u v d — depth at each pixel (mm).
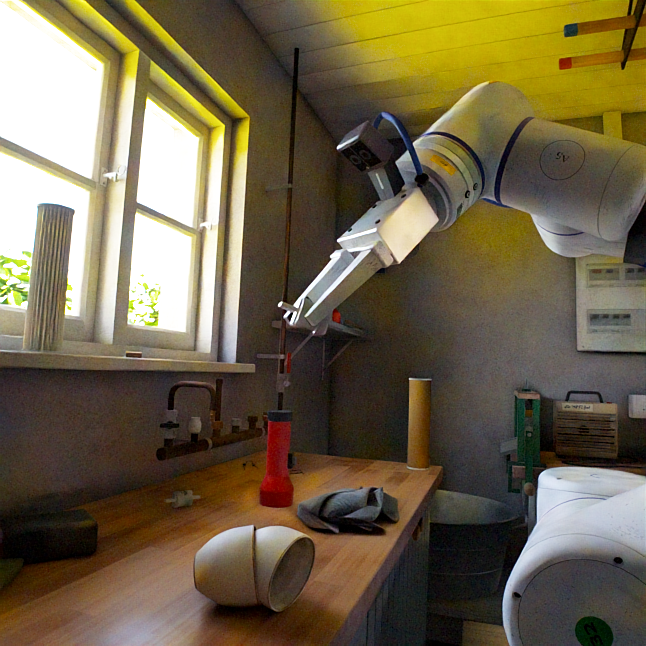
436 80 1738
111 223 1065
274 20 1460
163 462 1096
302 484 1116
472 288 2014
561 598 412
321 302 452
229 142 1477
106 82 1075
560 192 493
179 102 1323
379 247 469
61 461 833
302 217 1872
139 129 1102
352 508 828
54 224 798
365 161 511
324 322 465
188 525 793
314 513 793
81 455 875
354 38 1530
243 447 1444
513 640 429
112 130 1094
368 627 717
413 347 2074
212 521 820
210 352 1386
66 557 632
